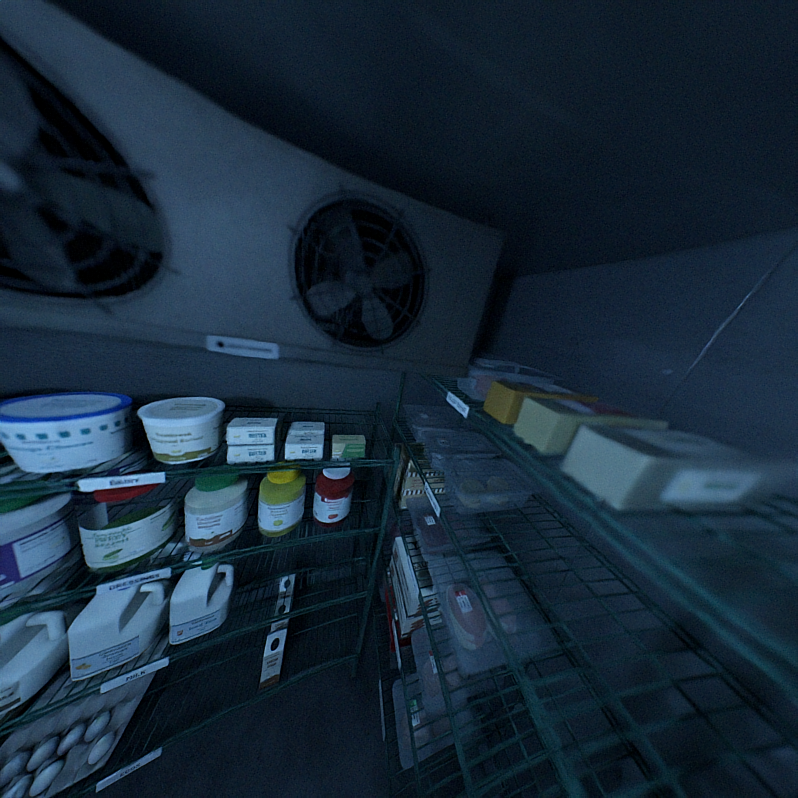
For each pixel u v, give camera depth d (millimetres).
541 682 491
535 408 514
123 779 1184
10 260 605
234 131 427
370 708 1342
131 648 944
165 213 437
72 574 1162
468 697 1389
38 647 905
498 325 1292
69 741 1090
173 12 356
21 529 748
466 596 835
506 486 868
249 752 1223
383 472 1503
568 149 383
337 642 1507
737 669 619
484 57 289
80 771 1061
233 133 427
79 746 1093
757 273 602
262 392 1168
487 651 1272
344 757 1236
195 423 734
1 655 853
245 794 1161
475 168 446
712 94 314
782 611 570
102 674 1239
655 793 737
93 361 983
